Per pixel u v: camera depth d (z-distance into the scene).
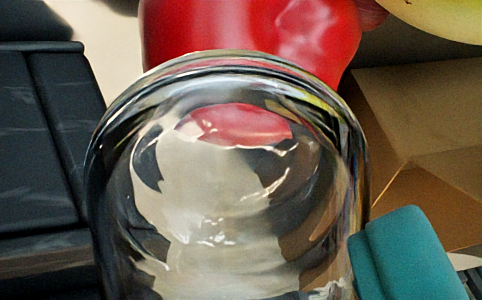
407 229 0.100
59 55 0.311
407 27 0.422
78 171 0.276
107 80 0.357
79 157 0.280
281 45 0.287
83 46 0.321
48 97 0.294
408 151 0.392
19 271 0.253
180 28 0.277
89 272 0.274
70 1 0.309
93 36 0.330
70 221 0.262
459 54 0.469
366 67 0.438
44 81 0.299
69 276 0.270
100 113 0.298
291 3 0.290
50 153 0.276
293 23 0.290
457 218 0.560
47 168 0.271
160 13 0.283
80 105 0.297
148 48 0.291
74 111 0.294
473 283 2.110
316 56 0.291
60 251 0.254
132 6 0.325
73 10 0.314
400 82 0.434
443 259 0.096
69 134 0.285
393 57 0.441
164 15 0.282
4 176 0.262
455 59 0.468
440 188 0.571
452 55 0.466
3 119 0.278
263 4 0.283
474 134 0.417
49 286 0.270
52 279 0.267
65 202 0.265
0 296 0.262
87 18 0.320
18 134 0.276
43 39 0.320
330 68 0.295
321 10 0.289
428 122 0.414
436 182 0.573
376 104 0.413
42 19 0.311
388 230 0.101
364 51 0.424
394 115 0.410
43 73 0.301
